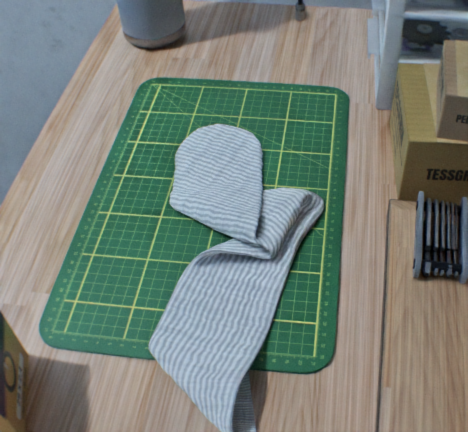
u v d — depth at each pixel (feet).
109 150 2.078
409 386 1.372
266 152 2.064
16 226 1.848
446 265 1.541
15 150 4.078
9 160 4.156
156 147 2.075
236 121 2.168
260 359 1.557
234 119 2.175
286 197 1.839
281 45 2.508
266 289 1.680
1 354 1.352
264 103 2.237
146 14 2.338
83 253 1.772
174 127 2.144
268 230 1.741
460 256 1.587
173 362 1.503
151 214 1.875
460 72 1.699
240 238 1.733
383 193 1.959
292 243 1.769
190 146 2.058
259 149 2.051
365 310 1.670
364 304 1.683
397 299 1.527
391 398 1.352
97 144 2.098
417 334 1.462
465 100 1.635
